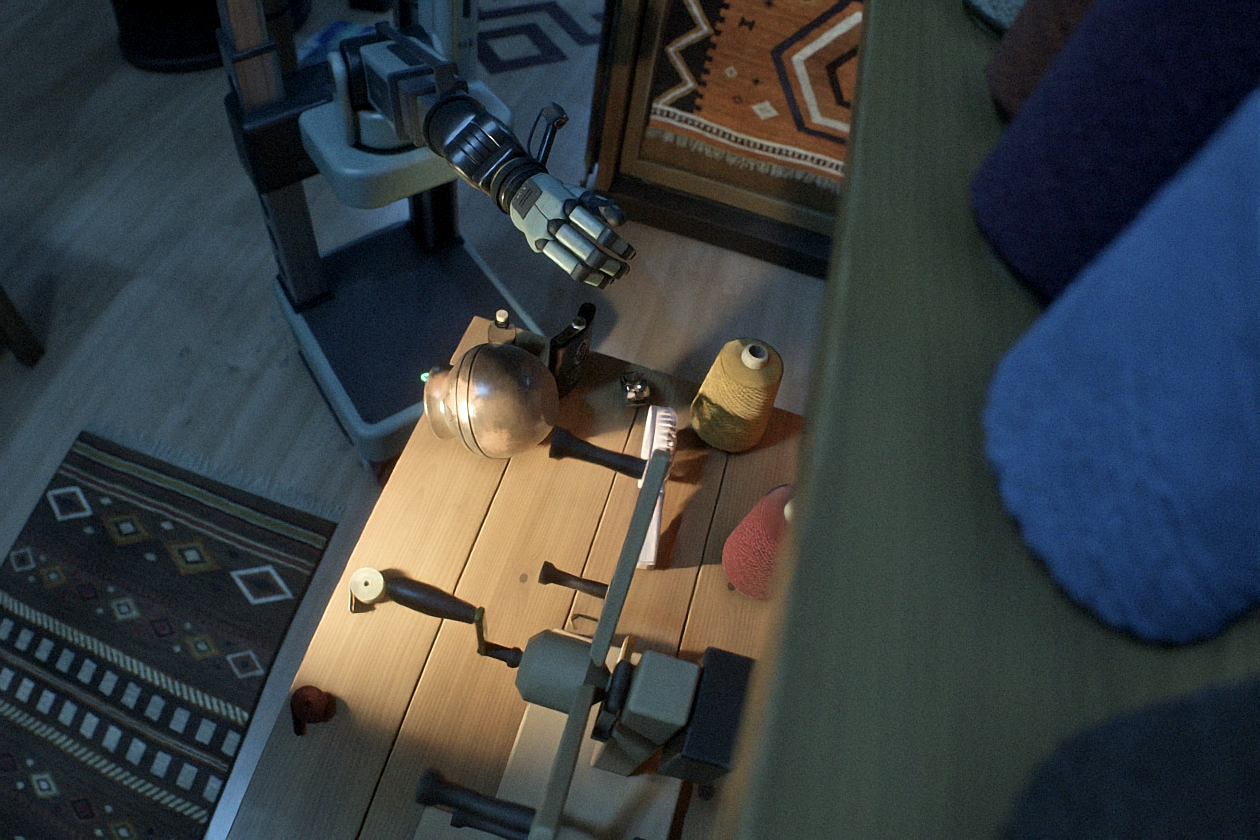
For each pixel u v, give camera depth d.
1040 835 0.133
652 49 1.916
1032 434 0.184
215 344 1.884
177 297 1.948
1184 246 0.139
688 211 2.279
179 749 1.341
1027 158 0.233
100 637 1.426
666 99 2.042
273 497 1.681
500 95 2.631
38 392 1.716
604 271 0.709
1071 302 0.184
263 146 1.239
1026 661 0.187
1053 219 0.230
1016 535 0.209
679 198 2.307
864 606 0.190
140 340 1.854
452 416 0.924
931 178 0.298
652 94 2.040
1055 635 0.193
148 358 1.828
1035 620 0.194
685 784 0.823
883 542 0.201
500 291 1.771
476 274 1.788
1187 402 0.140
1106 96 0.200
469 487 0.986
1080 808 0.127
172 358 1.840
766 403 0.986
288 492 1.694
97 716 1.336
